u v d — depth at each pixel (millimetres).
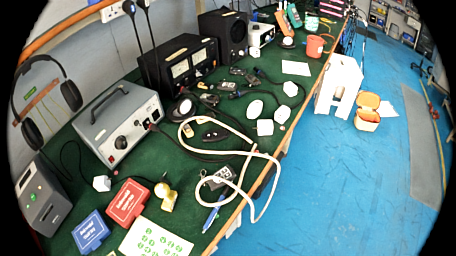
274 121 561
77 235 318
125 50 789
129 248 332
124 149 455
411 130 1398
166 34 951
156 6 805
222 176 431
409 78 2103
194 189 433
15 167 428
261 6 1613
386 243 806
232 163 475
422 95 1811
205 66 691
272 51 862
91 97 731
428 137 1314
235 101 626
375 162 1223
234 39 728
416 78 2135
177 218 386
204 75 709
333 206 1051
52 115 564
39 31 376
